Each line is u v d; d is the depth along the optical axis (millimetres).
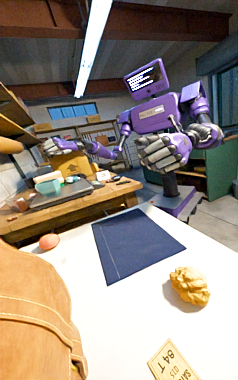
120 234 478
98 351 215
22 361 100
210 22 2199
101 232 511
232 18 2260
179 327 223
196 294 235
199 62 2657
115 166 4677
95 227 550
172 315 239
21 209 683
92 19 1431
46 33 1547
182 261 333
